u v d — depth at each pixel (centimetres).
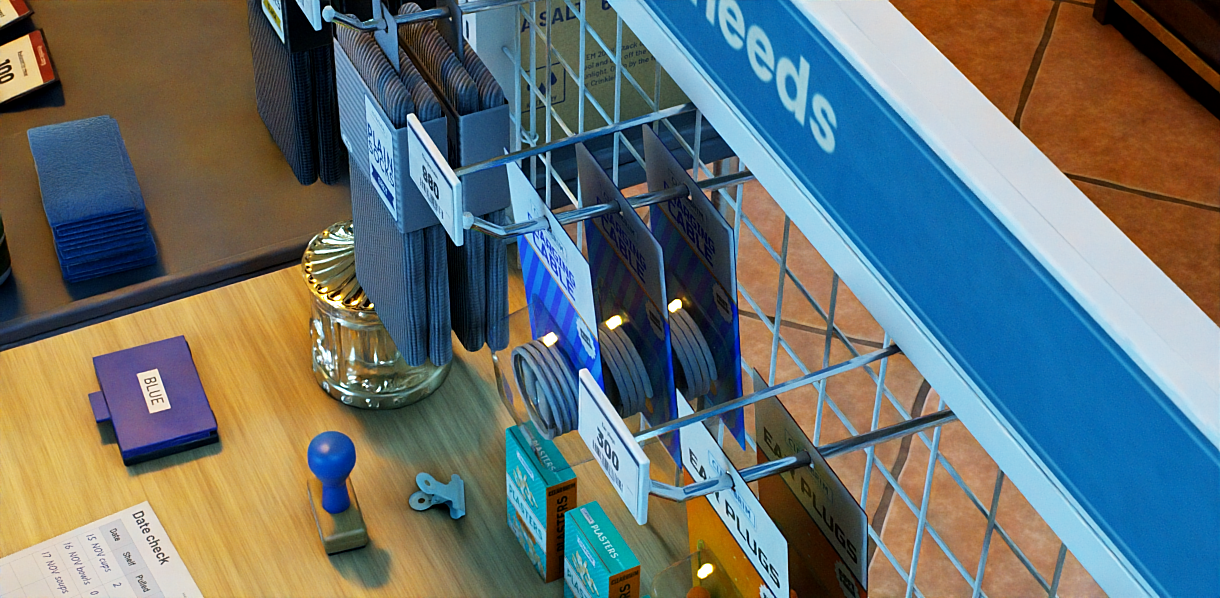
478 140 108.9
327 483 132.6
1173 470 68.3
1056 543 256.7
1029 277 73.1
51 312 156.2
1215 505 66.7
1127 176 310.2
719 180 99.5
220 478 139.3
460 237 90.5
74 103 177.4
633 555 123.6
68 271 159.6
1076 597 250.5
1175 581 70.1
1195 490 67.5
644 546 135.7
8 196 168.2
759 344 281.7
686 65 94.6
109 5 188.2
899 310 82.6
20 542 134.8
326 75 124.5
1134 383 69.0
